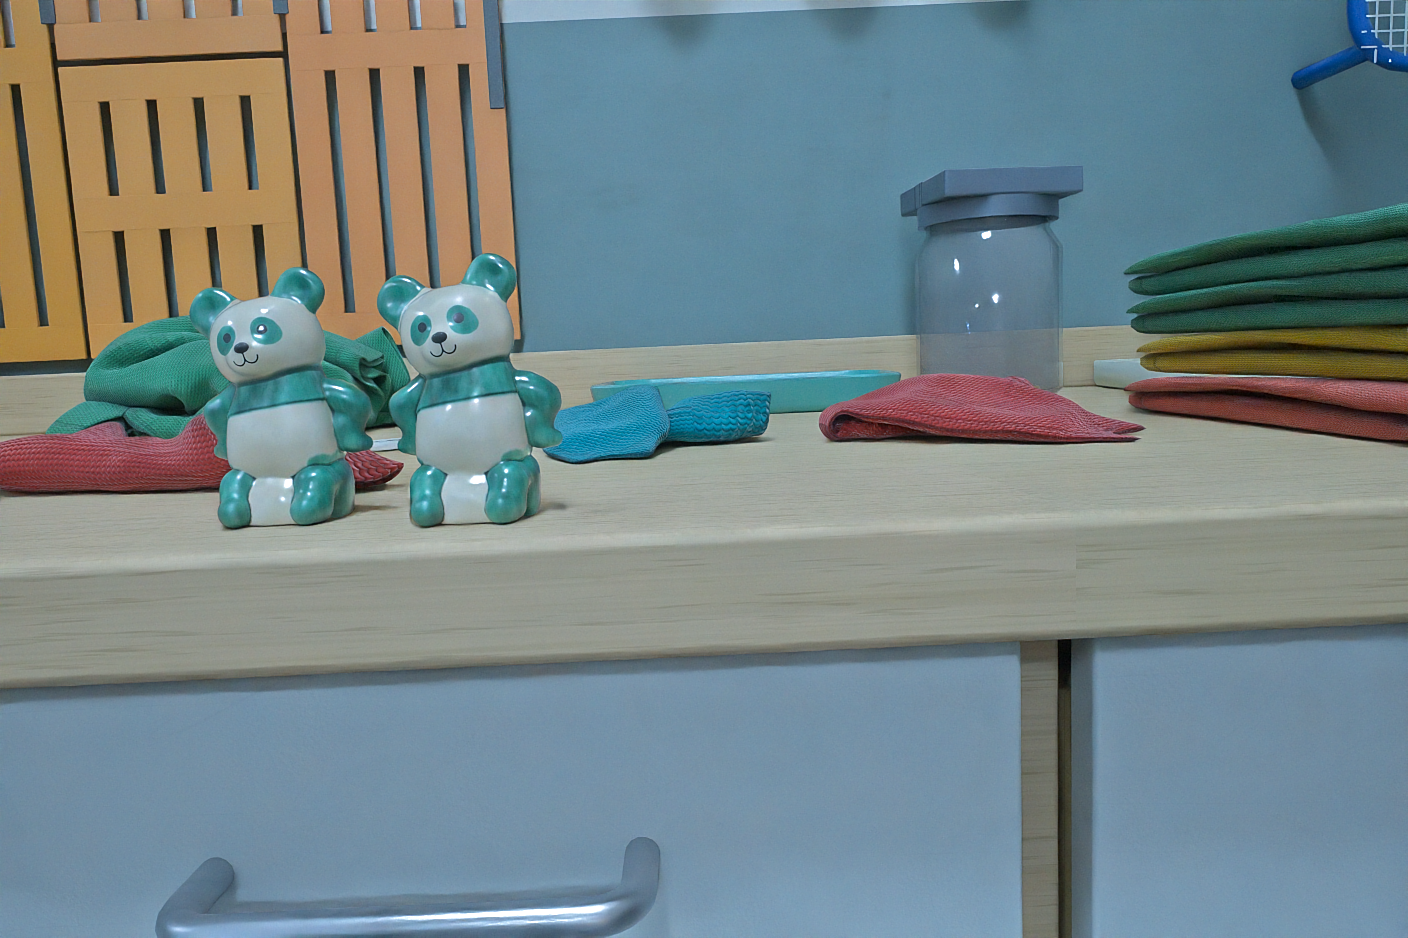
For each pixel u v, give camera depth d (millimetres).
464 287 254
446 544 231
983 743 267
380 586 230
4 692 263
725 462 370
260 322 261
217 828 268
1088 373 808
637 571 230
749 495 283
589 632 232
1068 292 816
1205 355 461
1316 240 367
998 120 799
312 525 264
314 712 264
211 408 273
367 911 238
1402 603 233
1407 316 325
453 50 767
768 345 802
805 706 265
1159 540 231
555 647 232
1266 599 232
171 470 344
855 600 231
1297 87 796
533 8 785
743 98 795
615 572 230
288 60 788
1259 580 232
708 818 269
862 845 270
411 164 777
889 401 417
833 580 231
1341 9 792
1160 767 268
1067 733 290
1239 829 271
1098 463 318
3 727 264
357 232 783
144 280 785
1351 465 288
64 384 800
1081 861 281
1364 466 285
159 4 762
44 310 809
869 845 270
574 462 384
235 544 240
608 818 268
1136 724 267
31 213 800
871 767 268
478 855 269
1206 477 277
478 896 271
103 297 786
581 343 817
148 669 232
